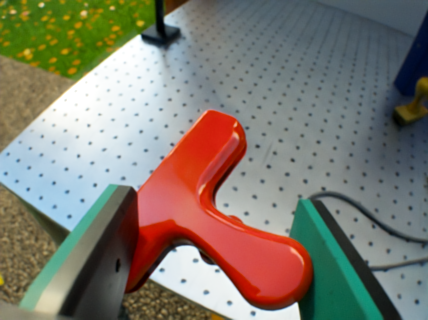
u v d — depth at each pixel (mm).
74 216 333
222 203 356
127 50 554
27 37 1955
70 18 2135
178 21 637
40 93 1542
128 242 83
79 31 1991
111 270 66
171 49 563
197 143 110
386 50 629
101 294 58
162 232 95
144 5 2228
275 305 70
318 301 67
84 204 344
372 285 53
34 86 1581
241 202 358
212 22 640
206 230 89
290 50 582
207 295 287
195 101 467
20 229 1037
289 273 72
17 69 1690
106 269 62
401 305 278
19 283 904
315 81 520
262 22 655
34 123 423
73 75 1651
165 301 924
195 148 109
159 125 431
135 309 898
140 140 411
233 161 115
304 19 686
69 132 415
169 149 404
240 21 650
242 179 379
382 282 296
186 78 503
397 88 530
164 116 443
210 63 534
